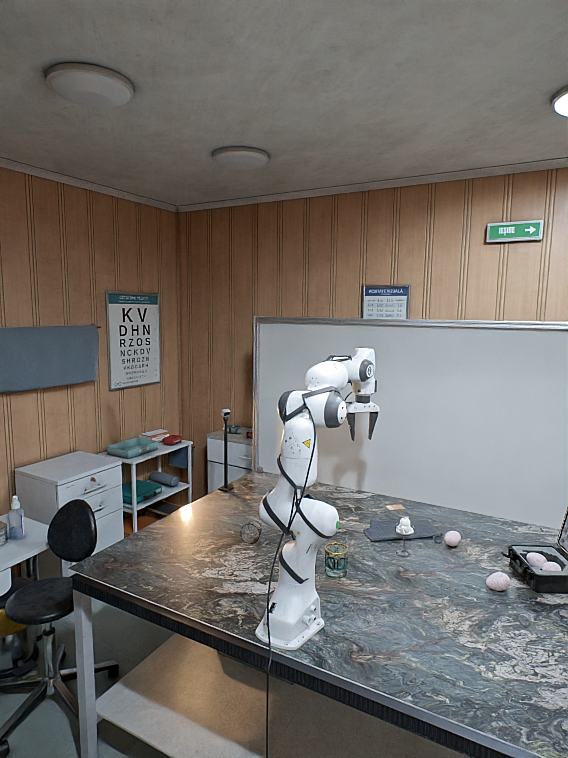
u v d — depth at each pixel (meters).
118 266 3.538
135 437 3.810
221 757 1.707
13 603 2.084
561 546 1.831
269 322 2.762
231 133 2.312
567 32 1.447
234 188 3.363
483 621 1.514
